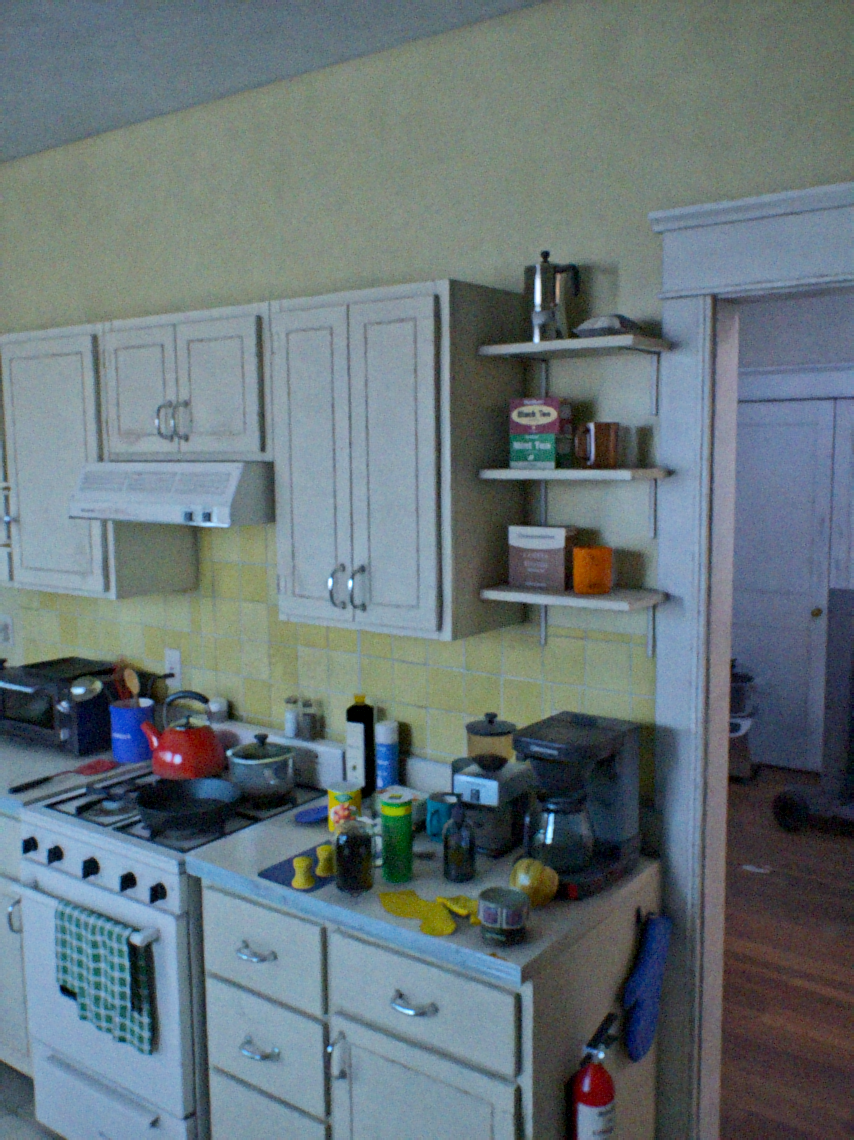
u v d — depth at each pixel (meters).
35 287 3.448
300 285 2.762
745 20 2.019
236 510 2.390
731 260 2.063
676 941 2.285
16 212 3.468
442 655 2.606
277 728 2.980
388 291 2.219
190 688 3.187
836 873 4.417
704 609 2.171
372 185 2.589
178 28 2.380
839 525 5.522
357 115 2.594
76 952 2.443
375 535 2.282
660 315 2.182
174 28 2.379
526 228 2.347
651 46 2.135
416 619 2.239
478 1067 1.939
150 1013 2.409
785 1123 2.803
